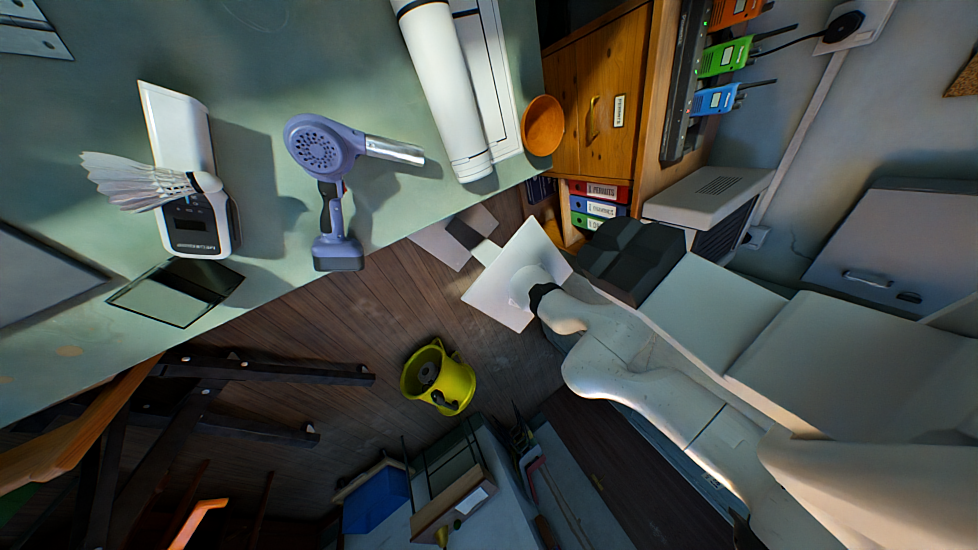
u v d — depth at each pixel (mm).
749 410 741
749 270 920
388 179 444
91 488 684
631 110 635
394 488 1788
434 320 1594
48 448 348
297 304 1124
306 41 321
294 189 383
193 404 926
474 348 1944
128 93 272
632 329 454
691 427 335
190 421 883
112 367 371
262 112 330
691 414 340
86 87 258
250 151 340
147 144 294
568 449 2704
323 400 1440
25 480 323
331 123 331
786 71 620
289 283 440
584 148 832
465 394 1556
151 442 1079
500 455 2259
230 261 384
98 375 367
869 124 558
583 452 2639
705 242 681
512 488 1908
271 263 413
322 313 1201
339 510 1925
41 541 1030
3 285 280
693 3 470
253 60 306
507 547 1640
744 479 283
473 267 1555
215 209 312
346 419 1600
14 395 333
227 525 1333
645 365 1095
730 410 332
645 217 759
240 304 417
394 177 448
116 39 255
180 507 1069
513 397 2701
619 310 484
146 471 728
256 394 1220
